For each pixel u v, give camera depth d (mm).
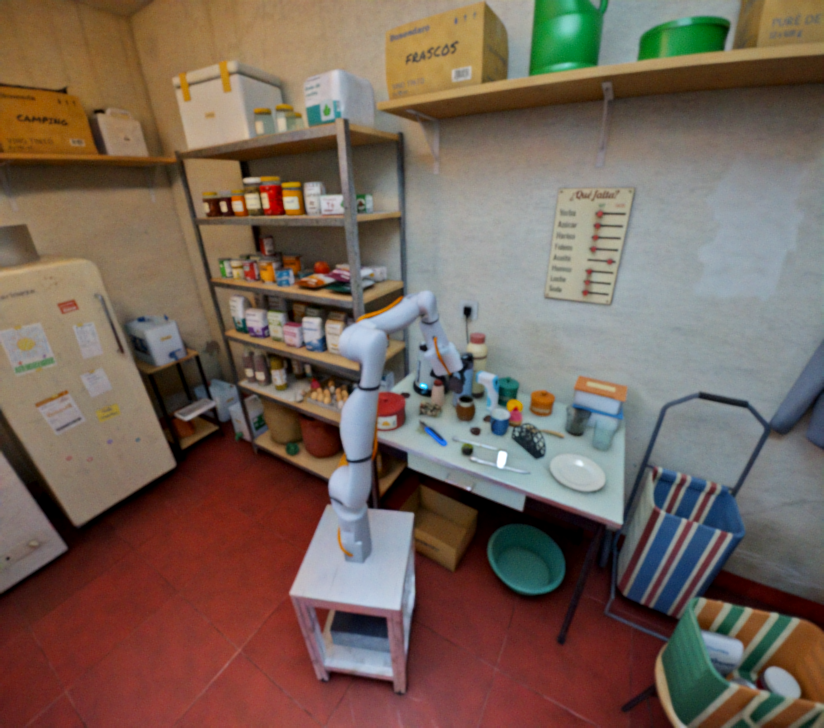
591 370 1404
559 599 1466
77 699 1158
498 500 1163
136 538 1780
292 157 1740
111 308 1699
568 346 1414
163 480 2165
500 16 1096
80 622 1398
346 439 892
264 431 2577
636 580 1282
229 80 1367
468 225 1429
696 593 1175
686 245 1091
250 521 1877
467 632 1364
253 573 1608
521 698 1165
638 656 1258
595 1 967
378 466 1963
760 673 827
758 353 1099
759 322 1067
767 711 646
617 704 1133
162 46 1891
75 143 1661
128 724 1102
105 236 2093
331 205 1325
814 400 1065
